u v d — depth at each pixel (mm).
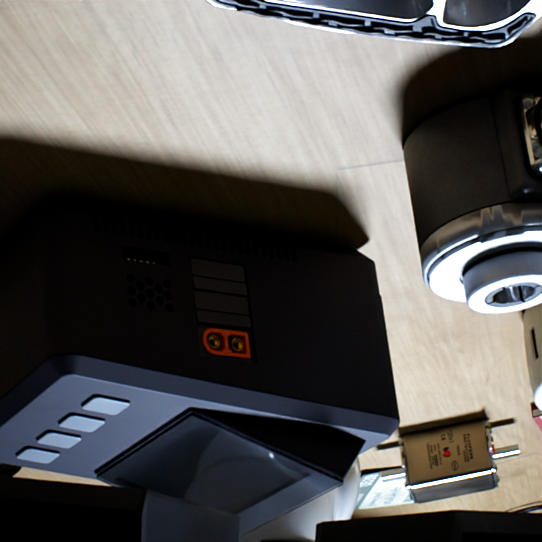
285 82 452
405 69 455
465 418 804
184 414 505
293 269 538
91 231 492
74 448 531
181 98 452
